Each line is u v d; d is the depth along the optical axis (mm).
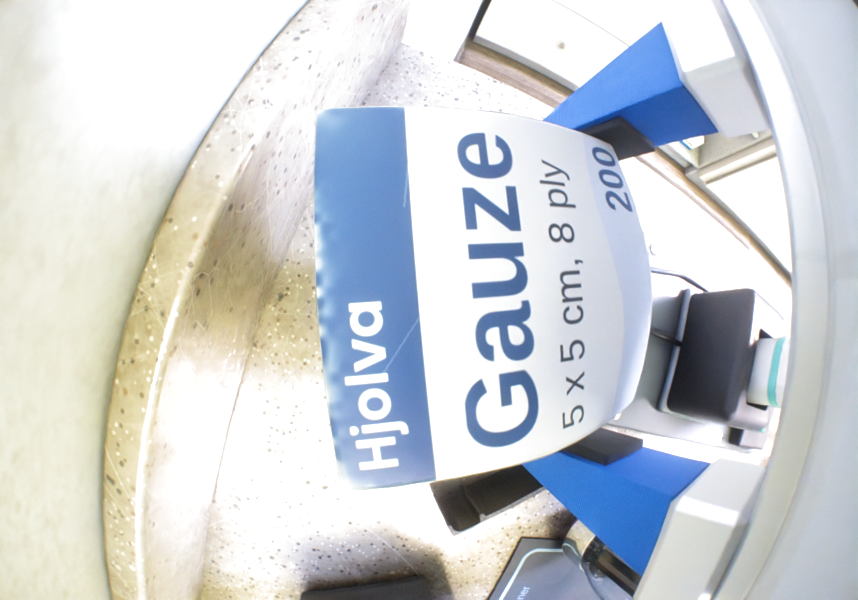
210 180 82
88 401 61
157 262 76
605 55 1008
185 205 79
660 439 210
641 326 54
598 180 55
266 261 140
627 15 797
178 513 96
